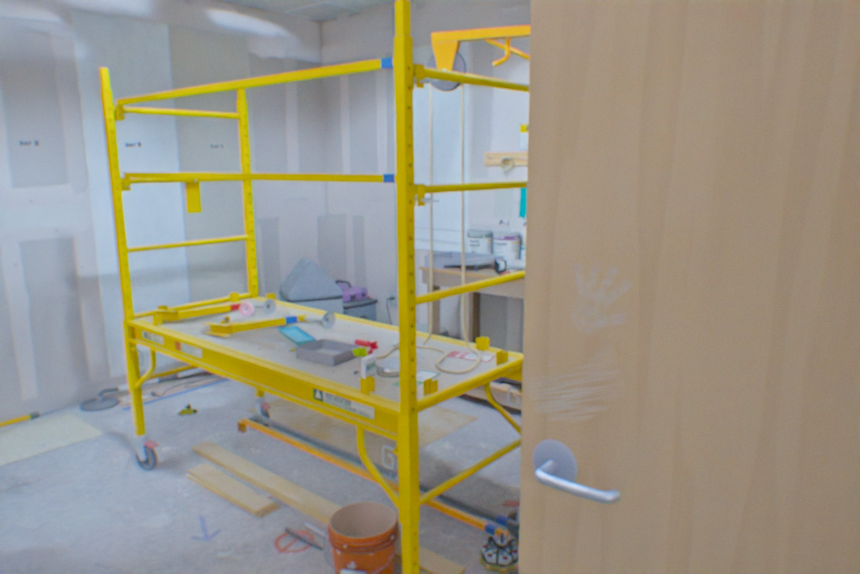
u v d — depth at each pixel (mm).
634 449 989
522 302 4314
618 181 939
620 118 923
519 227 4240
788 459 853
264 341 2713
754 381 865
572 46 951
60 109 3828
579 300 1008
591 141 956
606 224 961
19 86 3656
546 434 1084
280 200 5087
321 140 5323
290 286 4294
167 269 4448
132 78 4117
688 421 929
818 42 762
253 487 3045
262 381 2450
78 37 3852
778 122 800
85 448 3475
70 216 3938
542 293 1047
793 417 842
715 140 849
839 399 805
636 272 944
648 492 985
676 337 922
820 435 825
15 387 3825
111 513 2826
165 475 3168
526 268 1059
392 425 2010
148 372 3020
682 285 905
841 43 748
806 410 831
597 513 1047
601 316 989
